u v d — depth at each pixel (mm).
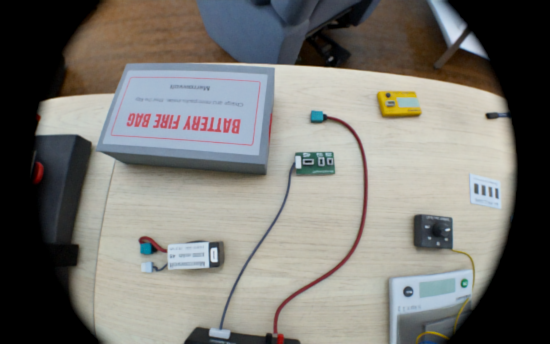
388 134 363
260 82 310
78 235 349
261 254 309
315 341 277
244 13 815
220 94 304
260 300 292
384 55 1357
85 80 1297
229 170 329
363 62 1335
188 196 331
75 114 416
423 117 374
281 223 322
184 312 286
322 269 304
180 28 1410
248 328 282
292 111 373
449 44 1164
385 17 1466
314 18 793
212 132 288
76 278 327
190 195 332
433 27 1463
